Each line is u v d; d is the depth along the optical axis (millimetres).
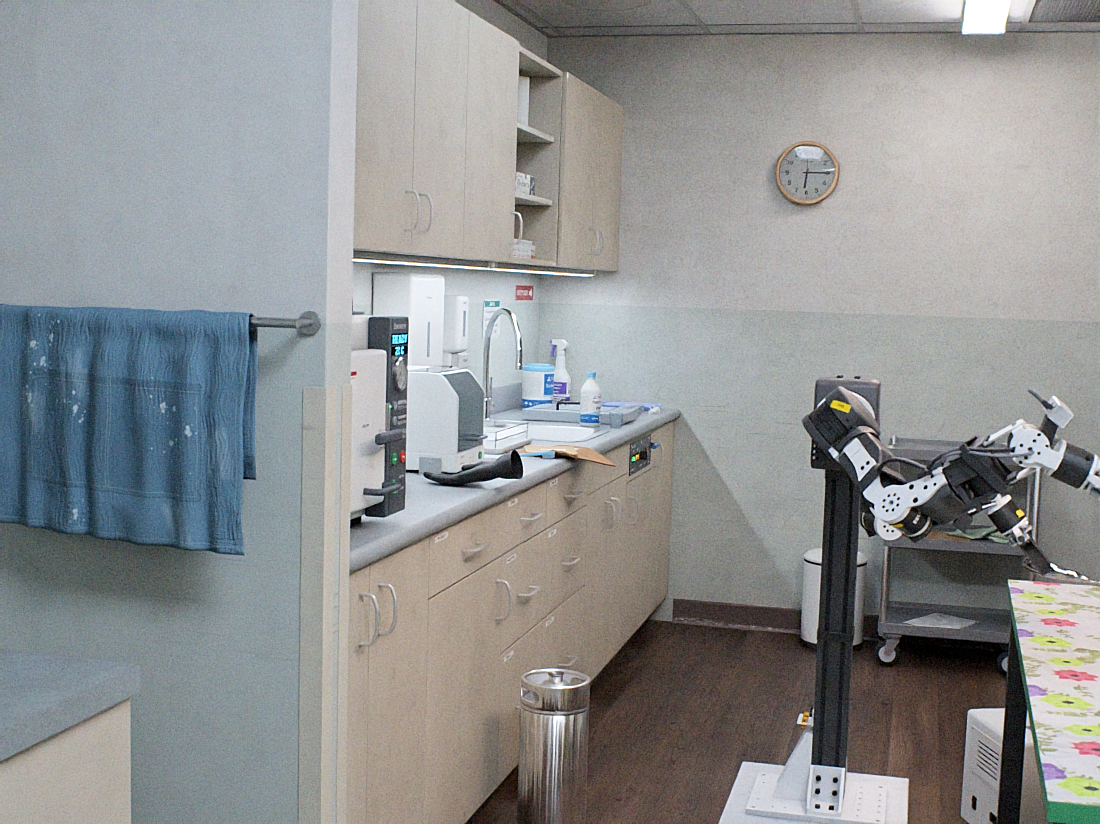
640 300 5918
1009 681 3089
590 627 4572
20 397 2266
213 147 2218
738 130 5761
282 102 2182
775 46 5697
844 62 5633
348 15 2206
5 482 2287
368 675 2718
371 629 2719
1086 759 1899
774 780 2632
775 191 5742
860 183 5654
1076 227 5457
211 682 2291
